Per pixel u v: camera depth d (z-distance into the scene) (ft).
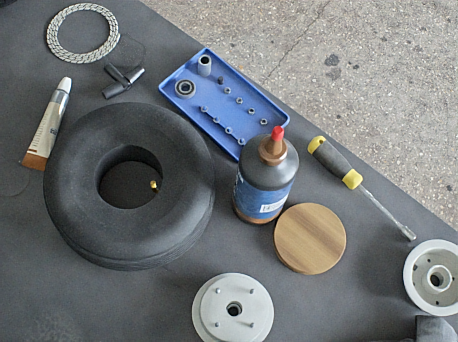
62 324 2.908
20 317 2.902
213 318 2.877
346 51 7.149
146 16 3.656
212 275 3.066
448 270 3.063
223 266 3.089
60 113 3.287
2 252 3.024
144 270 3.049
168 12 7.183
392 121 6.821
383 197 3.302
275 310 3.018
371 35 7.274
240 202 2.984
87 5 3.645
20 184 3.176
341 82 6.971
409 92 6.994
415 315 3.054
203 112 3.409
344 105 6.854
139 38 3.589
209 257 3.102
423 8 7.519
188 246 3.013
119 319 2.942
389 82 7.025
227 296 2.925
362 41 7.226
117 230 2.846
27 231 3.079
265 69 6.961
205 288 3.032
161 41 3.591
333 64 7.061
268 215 3.028
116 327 2.925
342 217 3.239
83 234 2.821
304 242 3.123
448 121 6.882
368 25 7.331
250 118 3.416
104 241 2.812
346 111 6.825
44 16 3.609
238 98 3.442
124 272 3.037
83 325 2.915
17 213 3.112
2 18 3.586
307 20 7.285
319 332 2.989
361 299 3.070
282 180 2.679
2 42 3.517
